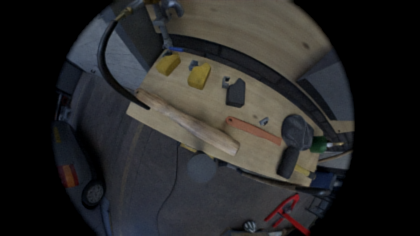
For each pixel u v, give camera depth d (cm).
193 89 32.1
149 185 113.4
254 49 20.0
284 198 109.6
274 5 6.2
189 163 10.2
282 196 110.3
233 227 104.8
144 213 106.5
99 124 122.4
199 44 28.2
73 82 116.8
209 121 30.9
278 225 100.5
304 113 31.6
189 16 16.4
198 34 22.2
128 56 36.2
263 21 11.3
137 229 99.4
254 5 8.5
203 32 21.0
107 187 109.2
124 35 16.1
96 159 114.8
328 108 15.3
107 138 119.9
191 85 30.8
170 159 118.3
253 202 110.8
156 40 27.7
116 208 104.1
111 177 112.3
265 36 14.7
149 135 121.4
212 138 23.8
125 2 6.7
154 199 110.8
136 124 122.9
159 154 118.8
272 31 12.4
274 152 29.8
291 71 19.0
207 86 32.2
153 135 121.5
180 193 113.0
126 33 15.3
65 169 33.2
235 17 13.4
